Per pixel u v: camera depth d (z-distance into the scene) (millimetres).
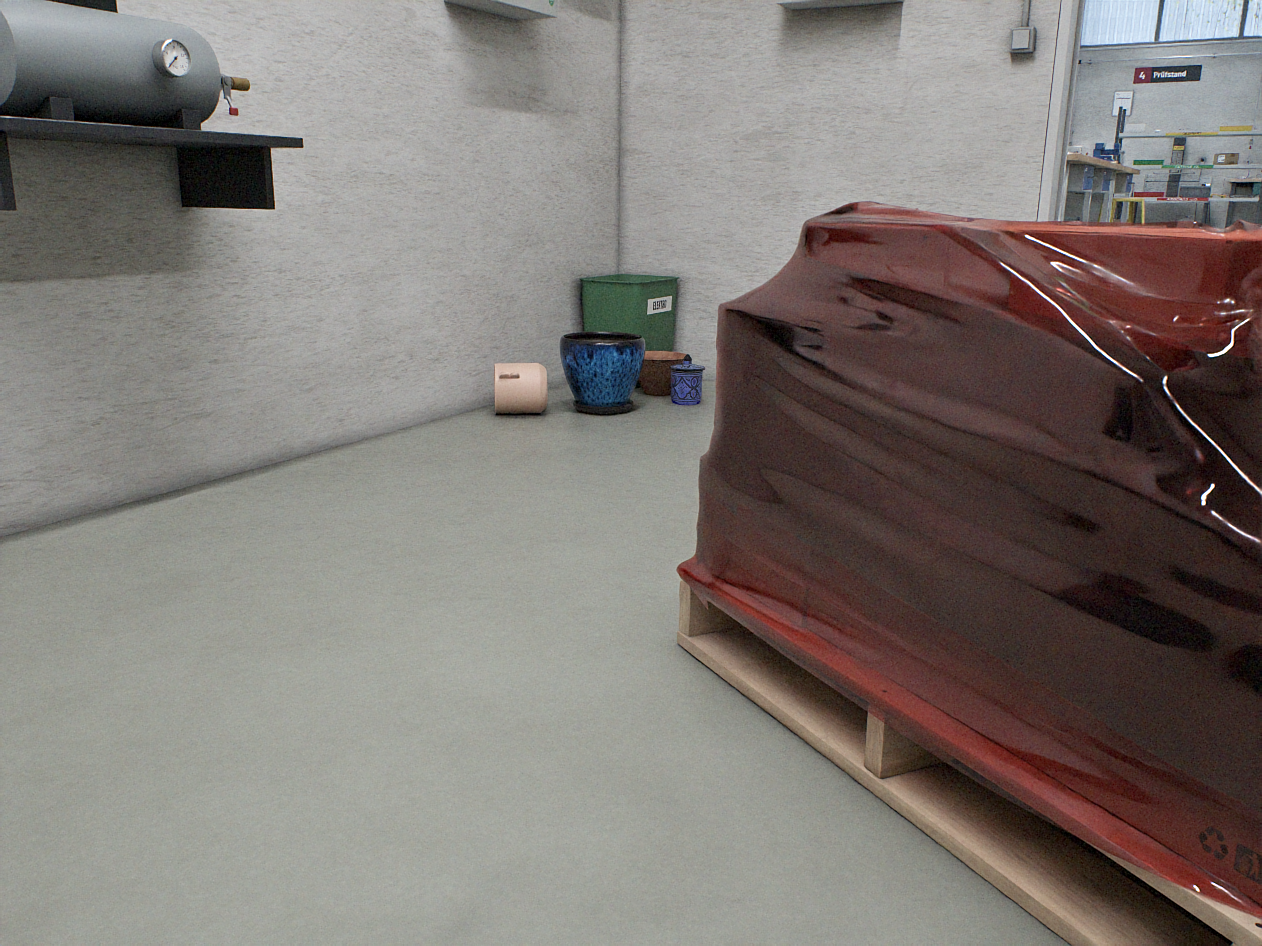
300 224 2593
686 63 3669
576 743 1305
